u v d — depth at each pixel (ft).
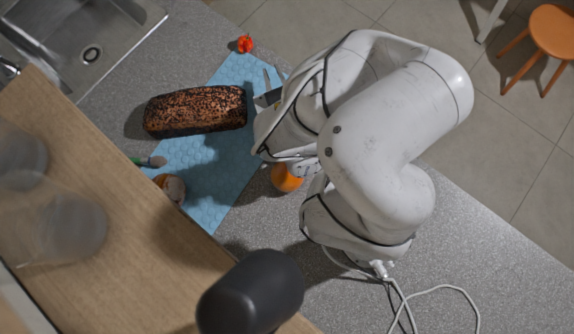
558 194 6.023
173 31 3.461
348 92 1.387
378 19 7.040
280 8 7.087
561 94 6.611
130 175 1.483
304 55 6.764
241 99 3.081
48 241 1.389
